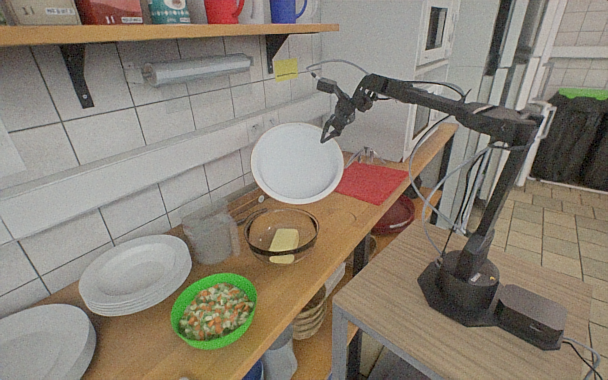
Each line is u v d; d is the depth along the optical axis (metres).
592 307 1.618
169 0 0.588
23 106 0.575
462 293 0.680
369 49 1.177
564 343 0.617
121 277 0.676
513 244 2.103
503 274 0.794
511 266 0.819
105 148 0.710
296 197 0.826
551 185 2.839
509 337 0.634
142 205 0.820
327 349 1.009
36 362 0.508
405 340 0.637
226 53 0.917
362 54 1.202
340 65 1.276
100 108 0.681
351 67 1.251
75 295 0.686
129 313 0.583
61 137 0.636
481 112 0.579
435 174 1.994
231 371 0.517
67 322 0.568
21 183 0.599
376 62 1.181
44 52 0.580
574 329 0.645
